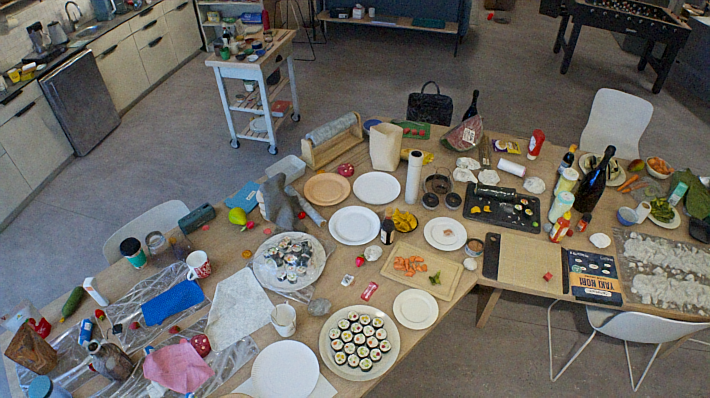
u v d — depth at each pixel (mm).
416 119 2543
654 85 4162
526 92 4075
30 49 3004
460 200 1770
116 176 3115
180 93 4101
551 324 2150
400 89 4077
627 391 1827
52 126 2930
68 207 2850
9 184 2612
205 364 1257
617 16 3718
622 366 1932
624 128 2632
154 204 2873
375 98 3942
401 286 1494
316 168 1970
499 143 2105
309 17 5405
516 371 1960
